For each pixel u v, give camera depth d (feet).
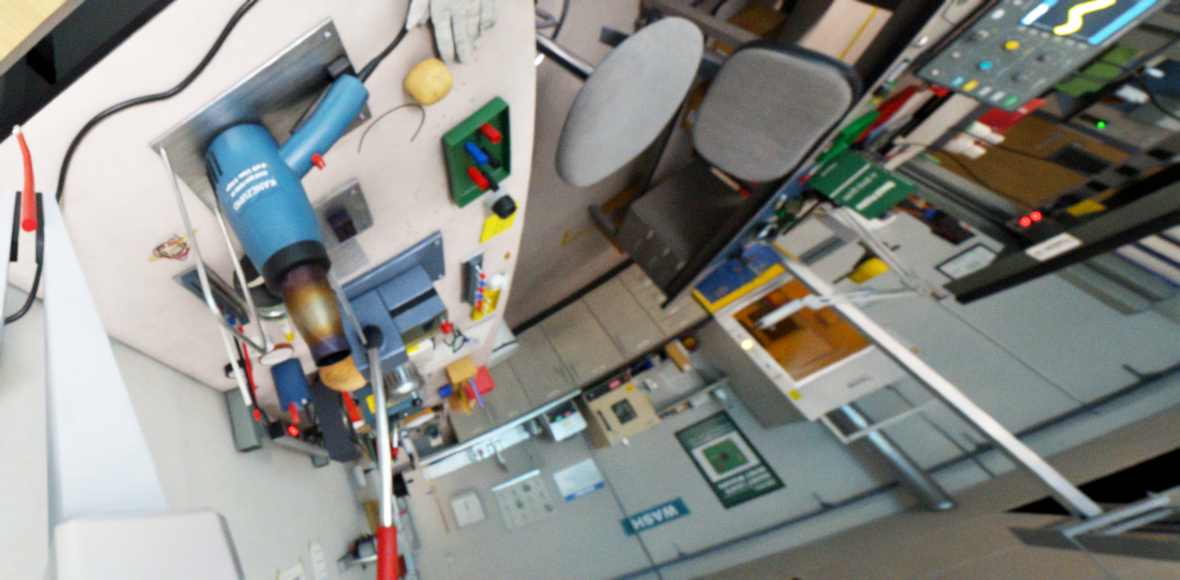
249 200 1.138
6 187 1.579
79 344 0.201
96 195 1.600
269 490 2.831
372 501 5.452
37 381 1.790
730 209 2.618
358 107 1.101
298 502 3.142
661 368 5.463
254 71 1.216
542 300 8.258
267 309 1.613
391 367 1.879
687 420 4.622
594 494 5.817
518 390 8.312
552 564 5.720
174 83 1.271
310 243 0.985
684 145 3.341
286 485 3.131
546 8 3.043
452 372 3.214
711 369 4.555
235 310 2.048
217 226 1.713
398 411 2.915
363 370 1.854
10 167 1.514
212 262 1.881
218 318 0.972
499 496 7.995
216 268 1.914
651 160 3.834
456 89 1.196
